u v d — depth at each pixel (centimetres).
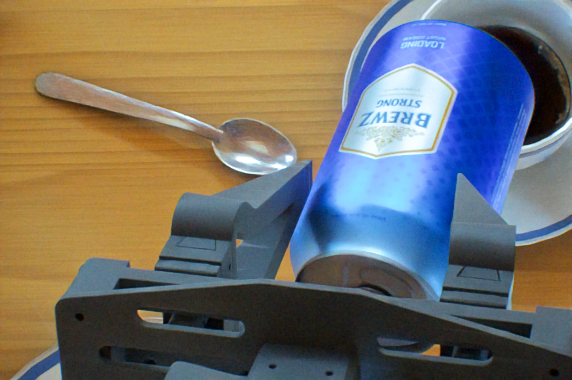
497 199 59.2
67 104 84.6
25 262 82.3
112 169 83.5
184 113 84.2
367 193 56.3
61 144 84.0
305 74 84.6
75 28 85.9
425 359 46.8
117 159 83.7
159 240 82.3
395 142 57.9
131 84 84.8
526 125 62.6
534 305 80.6
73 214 82.9
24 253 82.4
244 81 84.6
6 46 85.7
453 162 57.8
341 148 59.0
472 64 60.8
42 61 85.4
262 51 85.1
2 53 85.6
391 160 57.3
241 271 54.9
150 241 82.3
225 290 47.2
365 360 47.3
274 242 55.5
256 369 46.6
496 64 61.4
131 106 83.5
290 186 55.9
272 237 55.7
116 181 83.3
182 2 86.0
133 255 82.1
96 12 86.1
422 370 47.0
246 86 84.5
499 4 80.1
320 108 84.0
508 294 48.3
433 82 59.9
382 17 83.3
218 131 83.1
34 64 85.4
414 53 61.2
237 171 83.2
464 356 48.2
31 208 83.1
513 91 61.5
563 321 47.3
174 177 83.3
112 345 49.1
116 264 50.3
